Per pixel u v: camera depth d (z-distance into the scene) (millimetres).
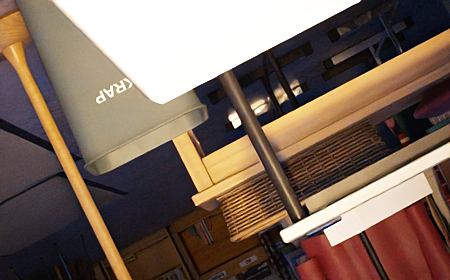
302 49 5714
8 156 4700
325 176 2884
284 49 5584
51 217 7237
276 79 6403
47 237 8242
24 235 7433
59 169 5637
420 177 2429
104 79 2307
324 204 2175
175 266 13352
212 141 7649
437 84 2978
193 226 13027
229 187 2832
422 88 2849
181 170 8382
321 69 6930
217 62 440
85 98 2303
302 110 2864
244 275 13090
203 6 343
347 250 4322
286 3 399
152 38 350
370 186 2137
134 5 304
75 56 2318
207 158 2870
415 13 6641
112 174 6782
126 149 2531
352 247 4320
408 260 4300
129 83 2304
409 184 2395
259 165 2832
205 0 337
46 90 3961
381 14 5704
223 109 6493
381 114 2996
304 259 4462
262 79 5720
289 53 5718
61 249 9598
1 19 2937
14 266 9042
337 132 2830
